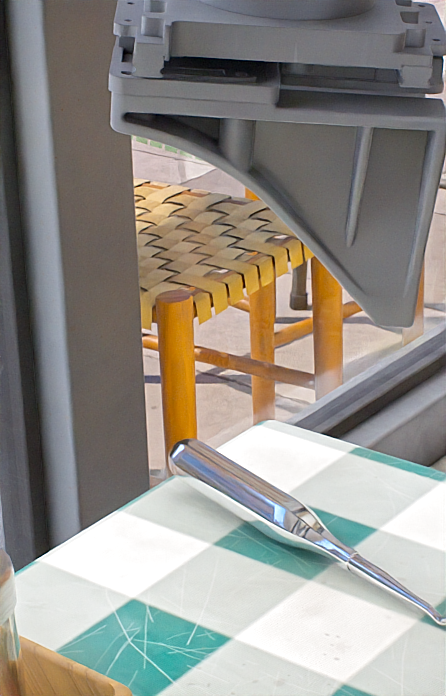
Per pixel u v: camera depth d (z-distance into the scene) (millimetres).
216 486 661
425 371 1236
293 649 586
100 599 618
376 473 698
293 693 563
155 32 506
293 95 525
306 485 691
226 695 563
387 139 535
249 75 518
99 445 920
